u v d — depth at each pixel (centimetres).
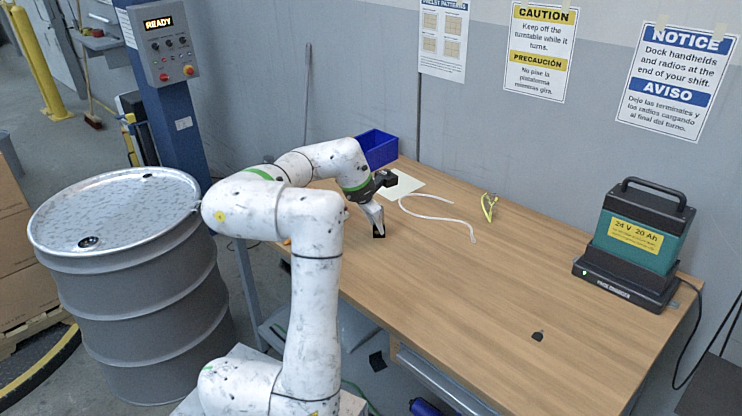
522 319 130.8
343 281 145.7
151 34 245.6
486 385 114.2
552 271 146.3
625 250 132.4
